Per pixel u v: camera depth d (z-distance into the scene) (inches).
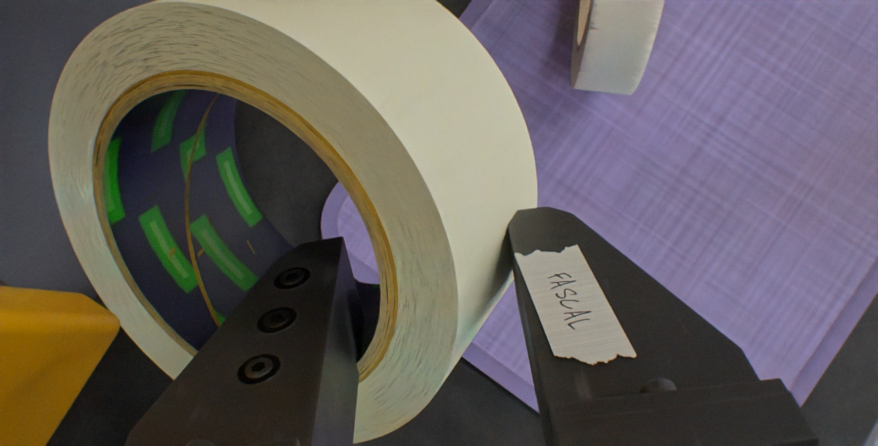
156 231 8.10
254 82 6.00
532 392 13.50
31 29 15.83
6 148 15.49
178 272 8.22
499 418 13.64
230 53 5.97
